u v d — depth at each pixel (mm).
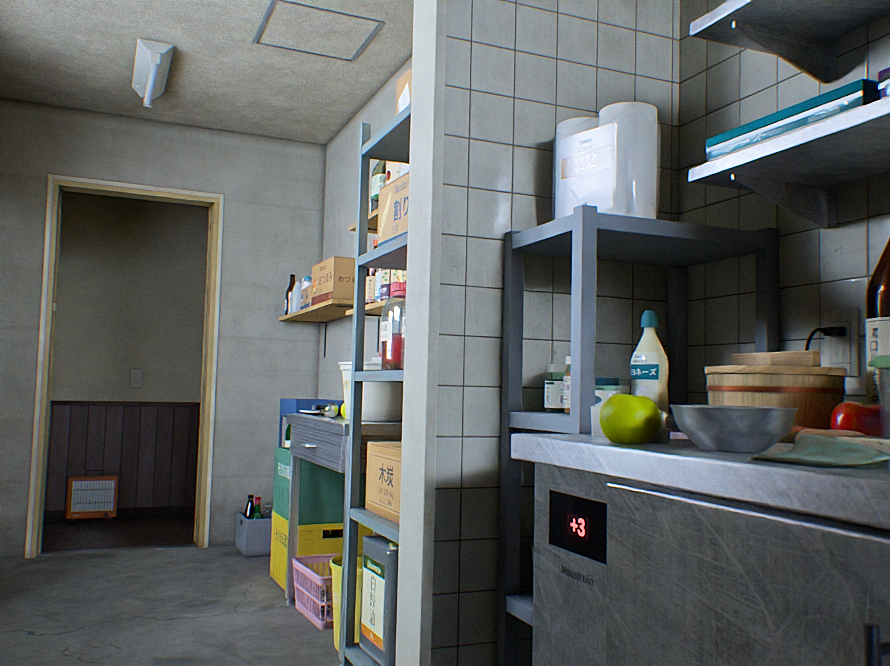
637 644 1005
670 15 1932
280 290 4903
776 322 1602
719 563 882
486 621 1665
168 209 5802
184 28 3458
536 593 1327
